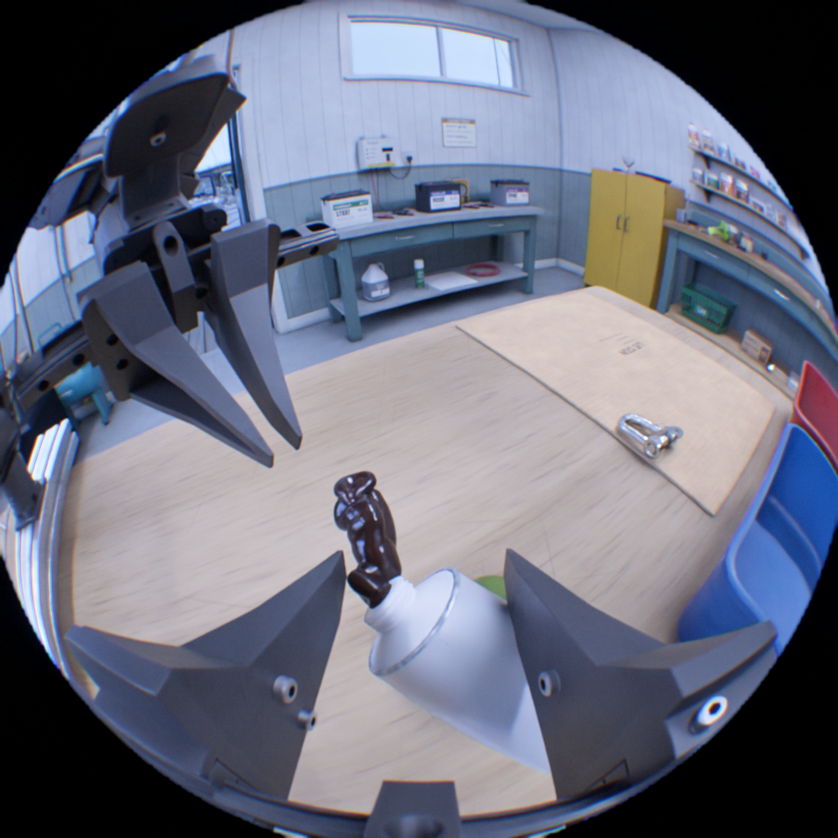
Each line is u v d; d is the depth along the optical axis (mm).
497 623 91
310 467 343
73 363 99
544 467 325
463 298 2860
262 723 52
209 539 281
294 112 1719
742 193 1334
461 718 83
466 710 82
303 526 292
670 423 351
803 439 199
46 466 303
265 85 1489
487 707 82
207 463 353
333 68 1602
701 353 466
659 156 1936
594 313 568
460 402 405
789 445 216
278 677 62
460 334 527
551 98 2360
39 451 328
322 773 142
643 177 1941
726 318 1989
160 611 223
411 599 97
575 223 3086
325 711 178
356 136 2015
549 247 3372
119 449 378
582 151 2568
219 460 356
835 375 1098
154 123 70
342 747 158
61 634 169
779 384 1490
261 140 1744
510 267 2919
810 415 307
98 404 1839
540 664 73
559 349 477
